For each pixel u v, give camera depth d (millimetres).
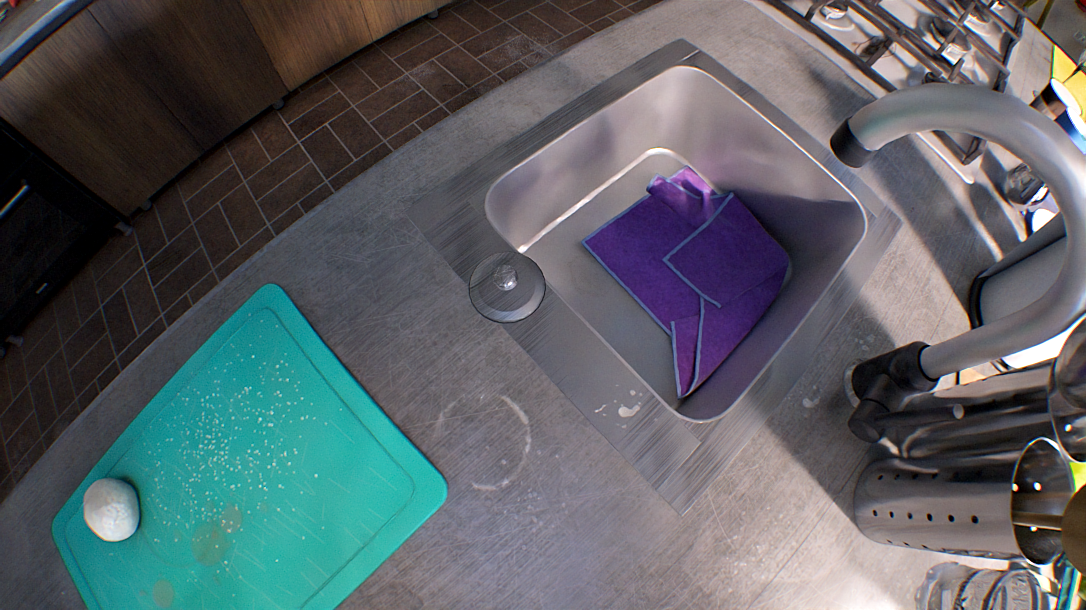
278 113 1632
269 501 313
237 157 1542
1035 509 211
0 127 713
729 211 621
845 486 350
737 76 536
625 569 322
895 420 283
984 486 210
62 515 275
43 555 260
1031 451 217
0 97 681
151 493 301
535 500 340
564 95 502
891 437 368
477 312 398
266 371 355
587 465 353
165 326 1266
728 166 602
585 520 336
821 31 568
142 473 306
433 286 405
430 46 1798
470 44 1809
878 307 421
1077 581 254
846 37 594
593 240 600
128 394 341
